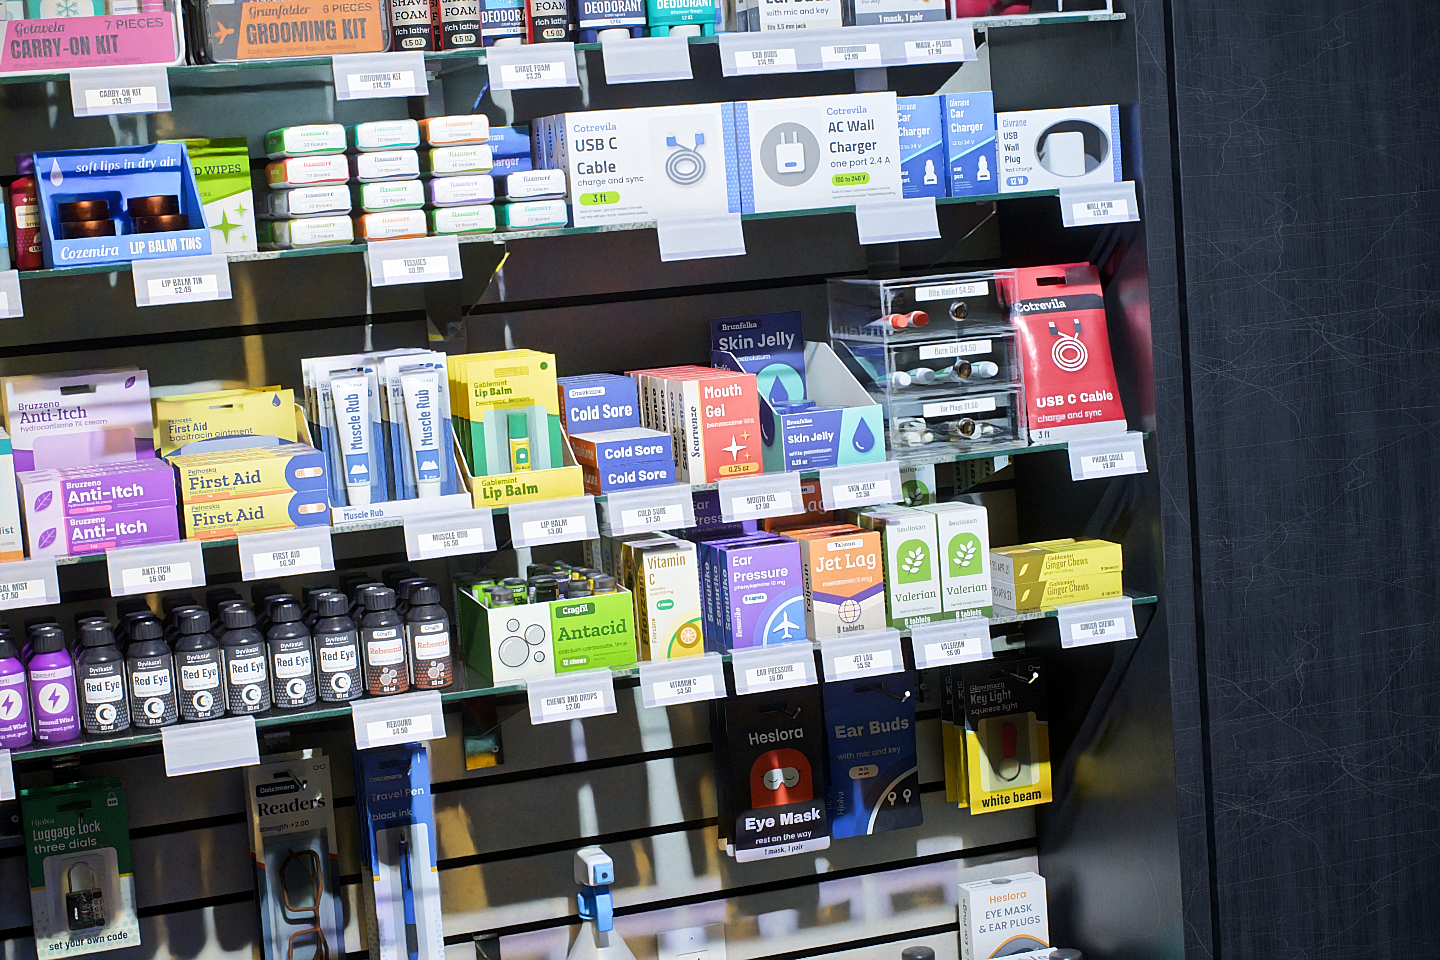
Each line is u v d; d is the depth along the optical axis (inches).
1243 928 92.69
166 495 79.83
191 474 79.98
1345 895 93.99
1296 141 90.48
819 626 87.35
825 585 87.29
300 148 80.21
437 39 83.25
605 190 83.53
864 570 87.73
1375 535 93.01
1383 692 93.73
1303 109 90.45
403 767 89.63
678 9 83.74
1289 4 89.89
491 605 84.44
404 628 84.49
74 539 79.01
